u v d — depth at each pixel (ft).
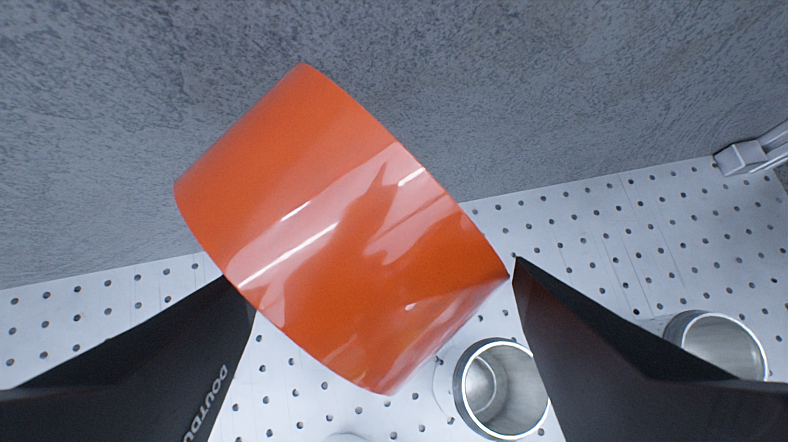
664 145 1.342
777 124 1.395
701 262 1.405
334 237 0.315
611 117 1.067
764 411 0.173
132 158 0.780
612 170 1.459
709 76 0.982
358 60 0.669
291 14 0.560
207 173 0.355
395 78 0.731
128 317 1.237
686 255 1.410
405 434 1.180
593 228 1.421
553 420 1.217
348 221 0.315
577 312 0.308
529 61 0.772
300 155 0.325
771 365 1.308
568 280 1.356
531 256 1.375
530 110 0.941
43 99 0.605
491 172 1.230
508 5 0.631
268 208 0.320
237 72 0.636
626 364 0.253
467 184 1.277
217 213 0.329
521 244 1.387
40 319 1.221
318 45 0.621
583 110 0.997
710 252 1.419
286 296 0.314
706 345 1.113
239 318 0.359
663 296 1.359
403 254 0.325
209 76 0.631
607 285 1.359
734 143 1.466
